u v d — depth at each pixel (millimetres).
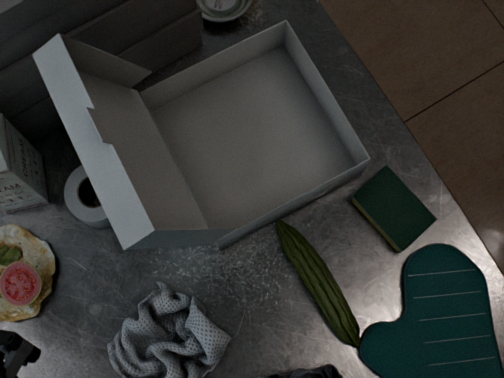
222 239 877
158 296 898
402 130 981
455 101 1922
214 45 1017
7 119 874
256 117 985
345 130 930
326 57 1010
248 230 911
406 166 968
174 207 812
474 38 1970
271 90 994
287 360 906
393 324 894
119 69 834
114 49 882
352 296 926
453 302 897
